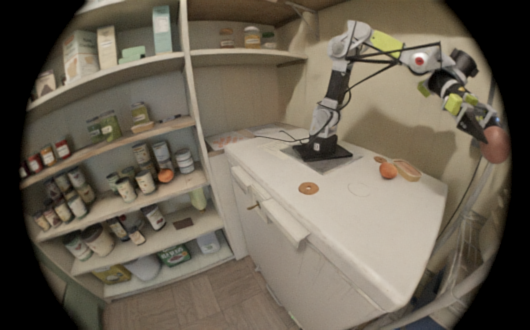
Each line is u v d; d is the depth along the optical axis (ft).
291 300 1.787
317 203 1.043
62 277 1.219
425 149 1.356
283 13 2.060
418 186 1.061
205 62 2.134
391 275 0.523
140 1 0.949
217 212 3.251
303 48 2.432
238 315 2.428
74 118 1.542
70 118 1.490
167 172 2.343
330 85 1.254
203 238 3.227
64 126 1.454
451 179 1.118
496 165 0.603
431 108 1.155
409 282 0.461
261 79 3.169
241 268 3.436
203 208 3.167
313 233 0.880
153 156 2.670
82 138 1.751
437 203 0.840
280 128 3.094
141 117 1.938
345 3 1.399
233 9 1.807
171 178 2.419
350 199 1.043
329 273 0.856
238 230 3.211
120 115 2.055
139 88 2.067
